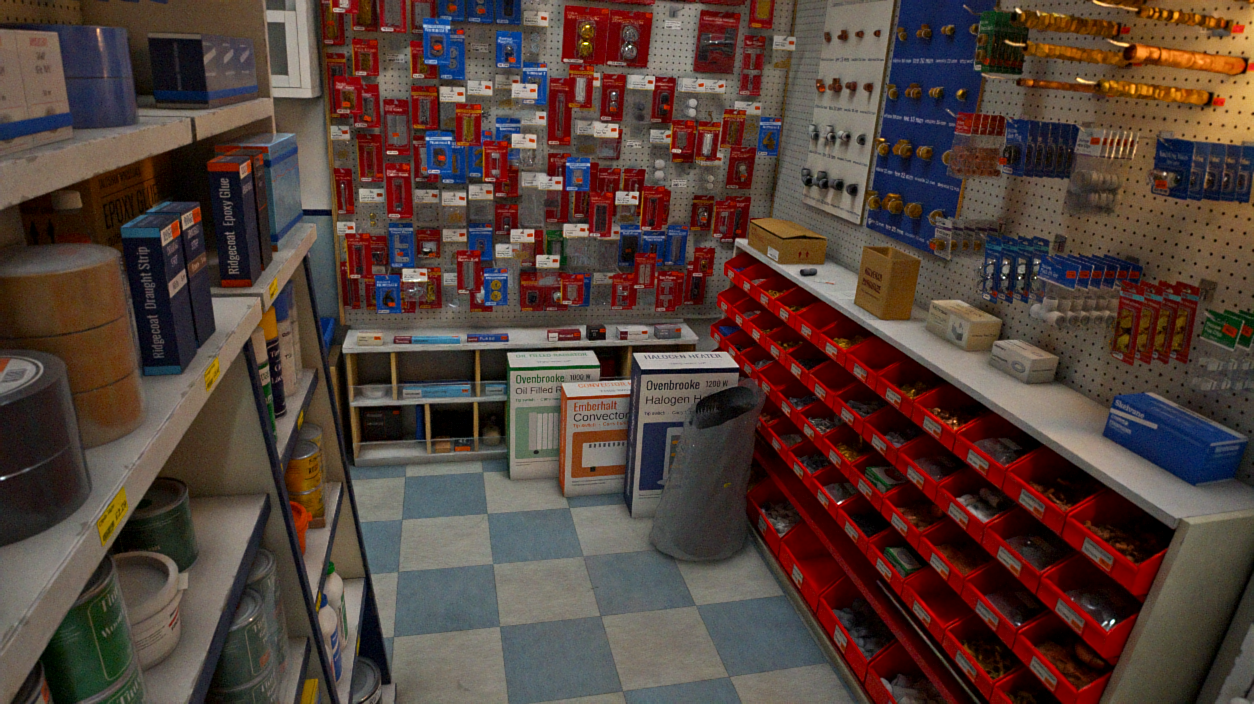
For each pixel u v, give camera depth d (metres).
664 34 2.844
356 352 2.799
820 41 2.727
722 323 3.061
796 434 2.532
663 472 2.706
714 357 2.686
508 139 2.769
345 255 2.868
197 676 0.758
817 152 2.755
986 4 1.857
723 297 3.021
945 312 1.919
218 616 0.842
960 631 1.609
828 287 2.347
